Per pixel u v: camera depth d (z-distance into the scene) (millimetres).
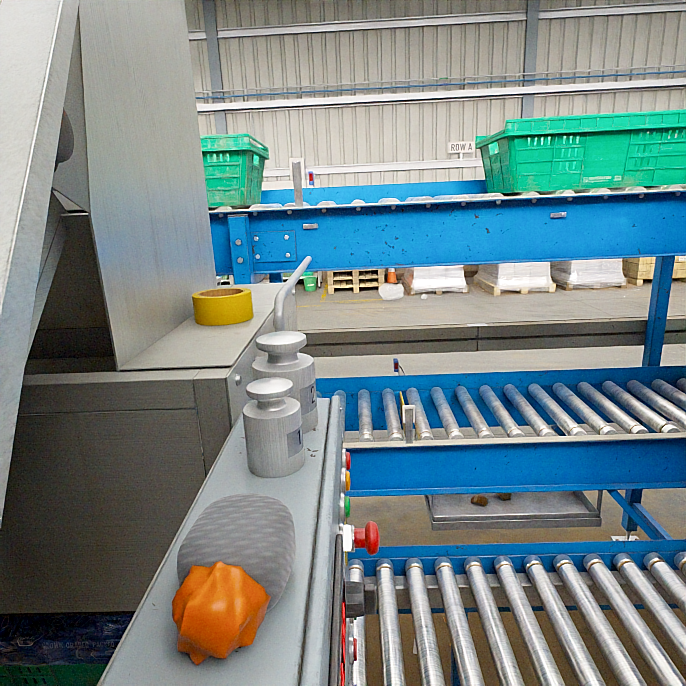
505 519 1717
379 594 1307
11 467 651
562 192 1439
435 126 9412
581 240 1463
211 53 9068
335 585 358
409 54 9066
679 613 1947
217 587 263
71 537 679
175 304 862
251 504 318
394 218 1457
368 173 9673
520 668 1754
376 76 9172
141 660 268
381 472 1691
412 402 1945
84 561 690
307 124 9426
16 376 151
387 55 9072
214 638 252
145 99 768
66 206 772
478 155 9512
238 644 260
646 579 1305
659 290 1995
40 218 192
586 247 1468
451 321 6599
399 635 1185
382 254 1487
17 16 274
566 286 8208
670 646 1810
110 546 682
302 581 319
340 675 305
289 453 438
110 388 620
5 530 679
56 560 691
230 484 433
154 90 805
